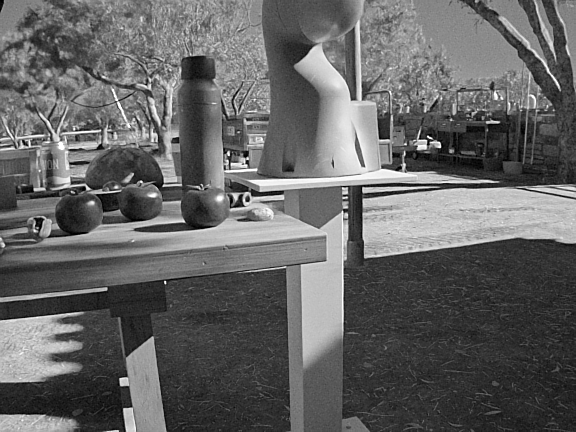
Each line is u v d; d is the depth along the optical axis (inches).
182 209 27.08
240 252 23.80
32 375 72.40
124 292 23.86
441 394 65.62
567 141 275.77
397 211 201.67
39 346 83.03
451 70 1333.81
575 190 248.78
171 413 63.47
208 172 37.04
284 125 41.44
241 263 23.90
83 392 68.16
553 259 125.94
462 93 1272.93
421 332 86.54
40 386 69.19
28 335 87.53
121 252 22.32
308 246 24.89
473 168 367.78
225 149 283.71
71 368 75.34
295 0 38.99
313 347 45.57
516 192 245.16
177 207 34.16
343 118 41.64
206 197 26.55
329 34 40.28
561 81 265.65
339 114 41.36
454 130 385.95
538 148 335.50
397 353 79.06
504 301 98.64
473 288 107.50
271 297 107.60
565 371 68.04
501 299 99.84
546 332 82.21
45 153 44.81
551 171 310.29
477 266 123.59
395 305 100.19
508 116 356.35
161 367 76.43
